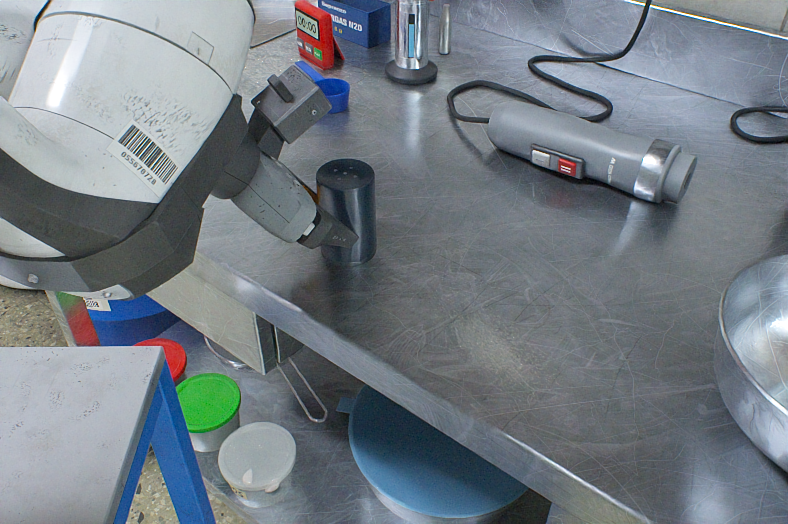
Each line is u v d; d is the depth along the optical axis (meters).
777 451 0.414
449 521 0.994
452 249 0.626
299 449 1.194
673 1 0.849
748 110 0.818
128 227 0.295
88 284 0.300
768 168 0.733
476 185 0.705
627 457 0.460
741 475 0.451
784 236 0.644
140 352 0.647
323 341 0.564
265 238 0.637
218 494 1.150
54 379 0.622
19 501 0.530
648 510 0.431
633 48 0.885
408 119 0.809
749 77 0.815
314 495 1.127
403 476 1.015
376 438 1.065
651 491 0.441
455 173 0.722
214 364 1.340
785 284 0.512
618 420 0.483
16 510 0.525
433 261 0.613
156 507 1.383
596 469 0.453
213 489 1.154
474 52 0.954
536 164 0.715
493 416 0.485
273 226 0.490
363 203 0.571
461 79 0.890
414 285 0.589
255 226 0.650
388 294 0.580
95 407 0.599
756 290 0.507
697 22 0.821
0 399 0.605
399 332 0.547
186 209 0.319
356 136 0.778
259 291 0.590
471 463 1.033
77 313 1.174
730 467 0.455
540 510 1.110
